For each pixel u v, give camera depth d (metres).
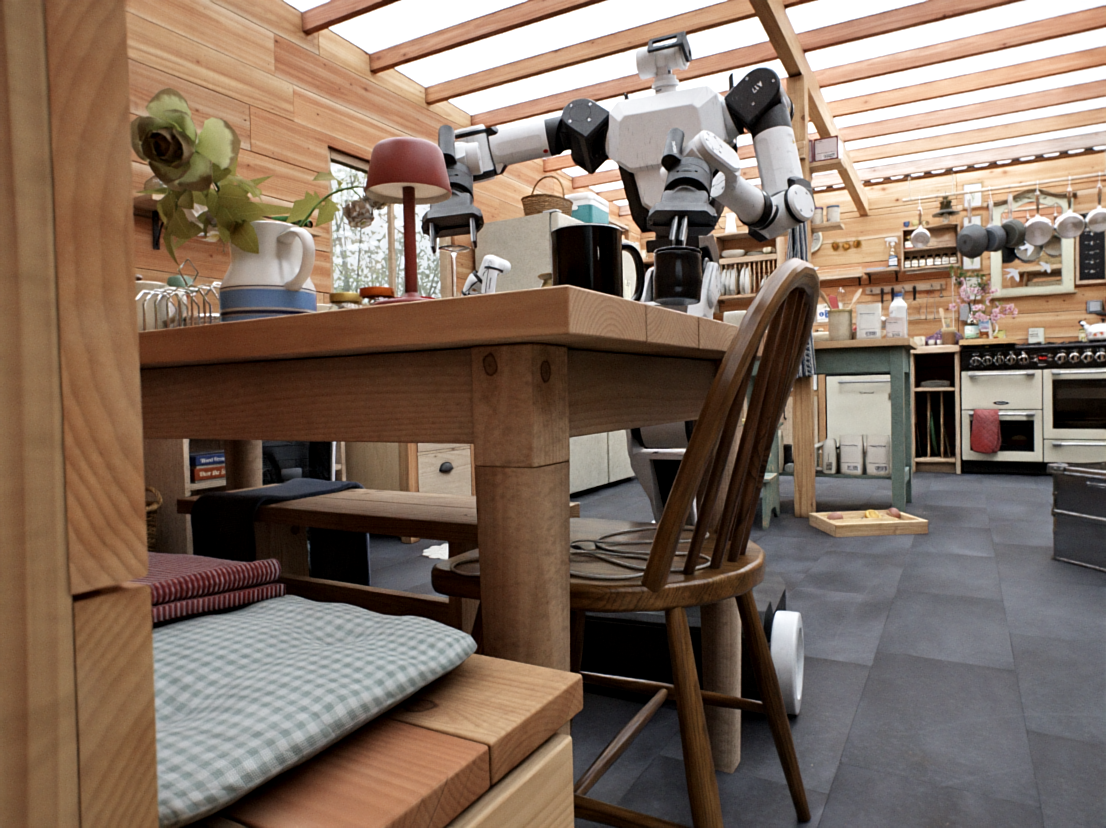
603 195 6.114
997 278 5.507
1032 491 4.290
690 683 0.803
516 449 0.669
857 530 3.151
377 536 3.413
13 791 0.156
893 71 3.801
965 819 1.099
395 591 1.532
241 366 0.873
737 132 1.617
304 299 0.924
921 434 5.693
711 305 1.673
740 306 6.515
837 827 1.086
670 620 0.822
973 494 4.227
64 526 0.164
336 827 0.362
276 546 1.727
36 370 0.160
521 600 0.676
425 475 3.316
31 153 0.159
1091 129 4.789
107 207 0.173
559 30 3.618
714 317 6.636
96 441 0.170
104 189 0.172
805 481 3.608
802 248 3.513
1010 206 5.084
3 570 0.154
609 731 1.411
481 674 0.555
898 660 1.732
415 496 1.598
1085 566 2.536
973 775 1.220
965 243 5.201
